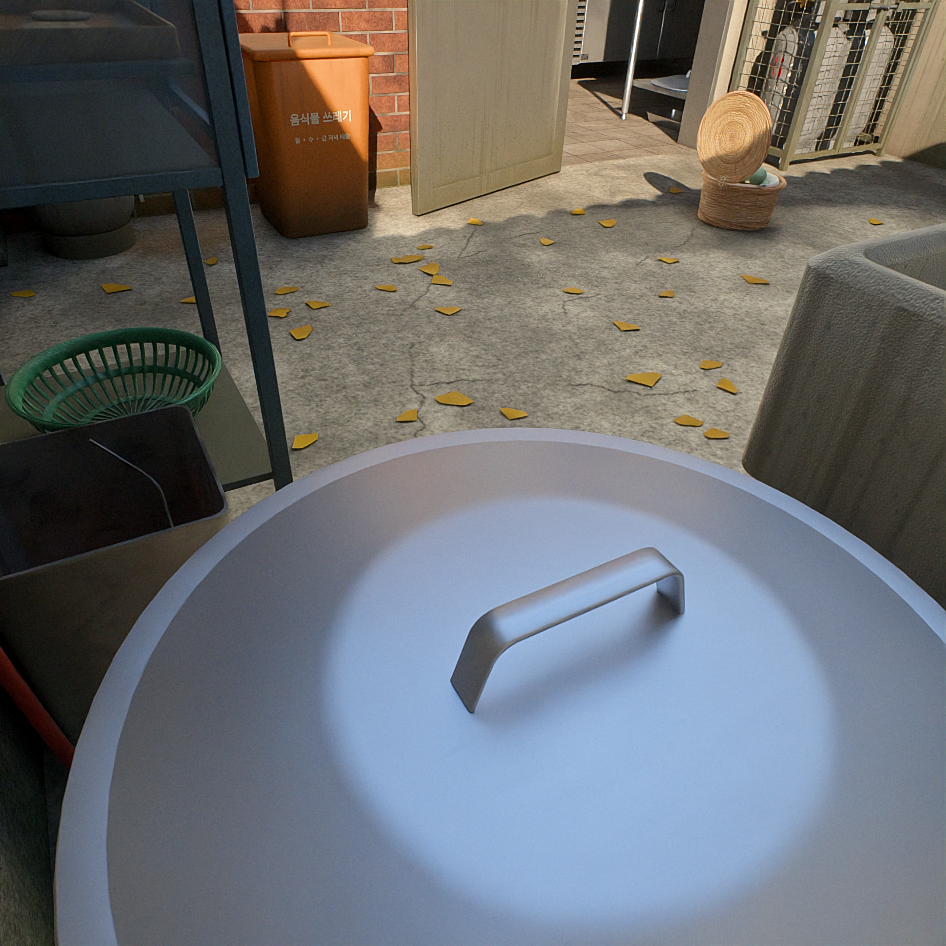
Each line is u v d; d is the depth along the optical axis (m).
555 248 2.339
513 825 0.244
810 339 0.526
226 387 1.250
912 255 0.531
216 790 0.266
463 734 0.270
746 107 2.323
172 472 0.931
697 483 0.434
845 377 0.509
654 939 0.220
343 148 2.235
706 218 2.582
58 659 0.726
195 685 0.306
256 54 1.964
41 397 1.206
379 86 2.595
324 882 0.236
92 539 0.929
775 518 0.412
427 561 0.344
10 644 0.695
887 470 0.500
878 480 0.508
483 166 2.697
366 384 1.609
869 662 0.317
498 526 0.366
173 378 1.219
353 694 0.284
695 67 3.359
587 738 0.268
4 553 0.792
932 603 0.370
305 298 1.967
